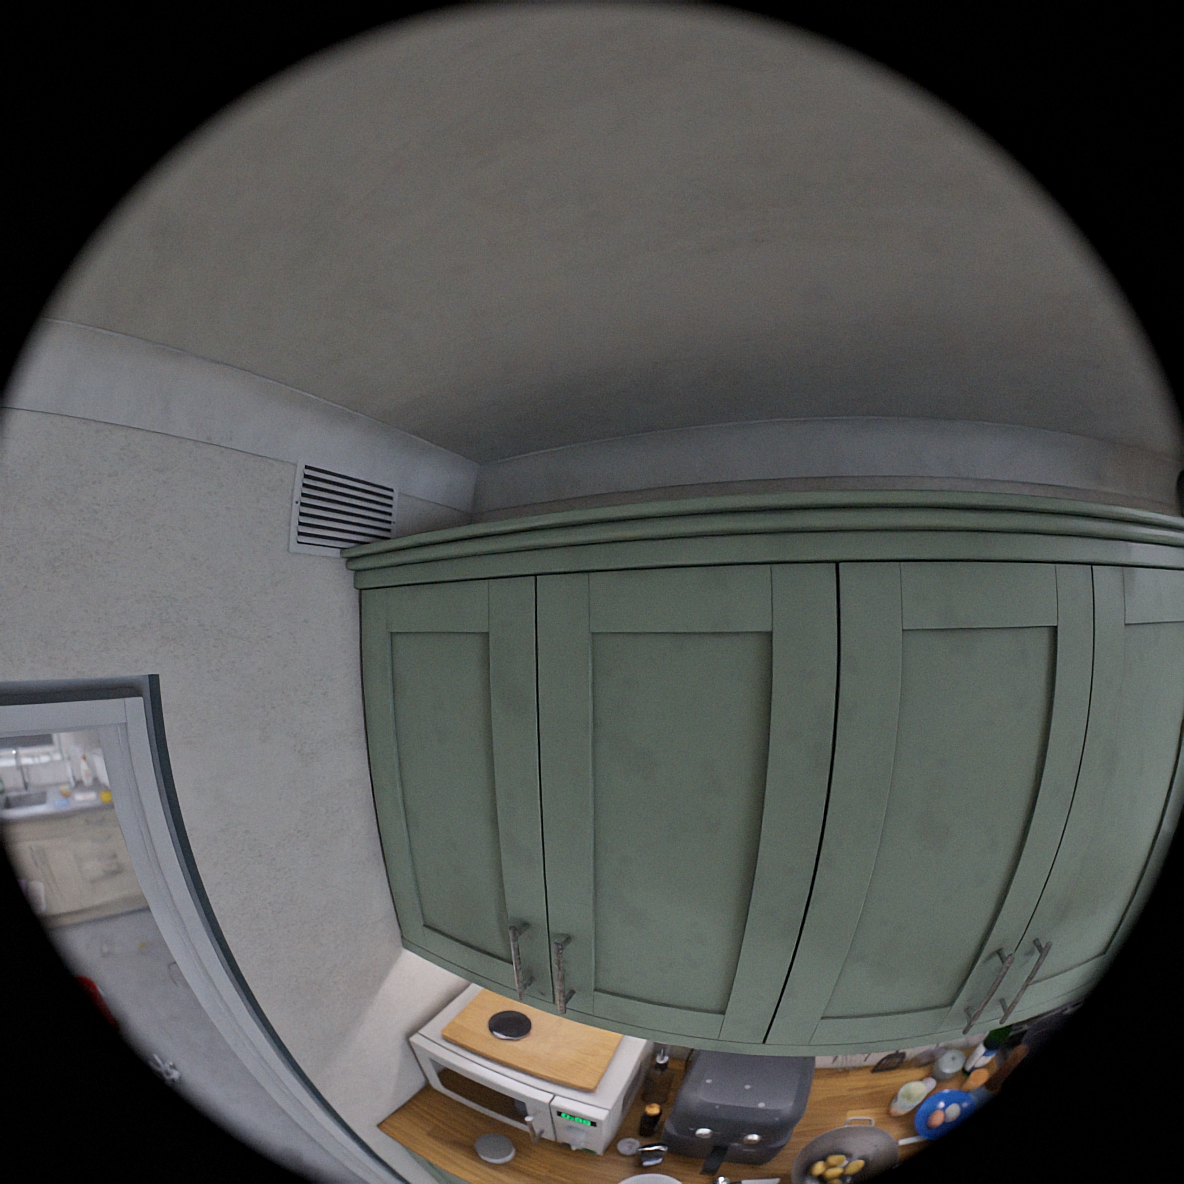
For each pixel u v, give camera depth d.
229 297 0.252
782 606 0.434
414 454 0.760
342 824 0.627
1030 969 0.231
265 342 0.350
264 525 0.524
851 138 0.124
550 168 0.202
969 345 0.319
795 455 0.696
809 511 0.394
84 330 0.151
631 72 0.108
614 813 0.516
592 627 0.521
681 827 0.482
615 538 0.484
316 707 0.610
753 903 0.434
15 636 0.161
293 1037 0.385
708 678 0.473
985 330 0.279
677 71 0.104
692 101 0.130
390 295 0.335
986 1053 0.298
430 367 0.492
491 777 0.590
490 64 0.096
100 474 0.267
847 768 0.400
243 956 0.378
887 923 0.366
